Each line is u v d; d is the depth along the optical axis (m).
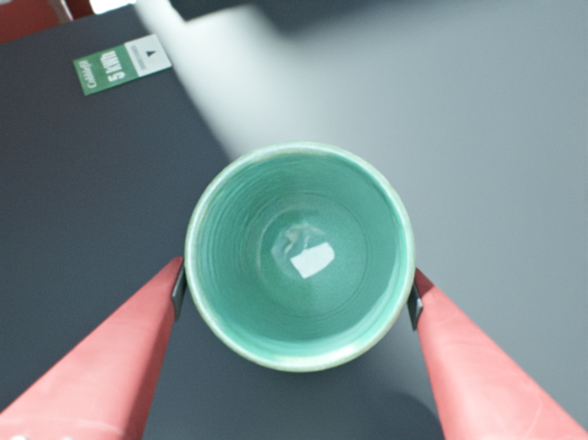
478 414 0.116
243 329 0.168
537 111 0.406
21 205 0.366
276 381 0.292
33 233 0.352
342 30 0.468
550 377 0.290
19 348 0.307
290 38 0.464
